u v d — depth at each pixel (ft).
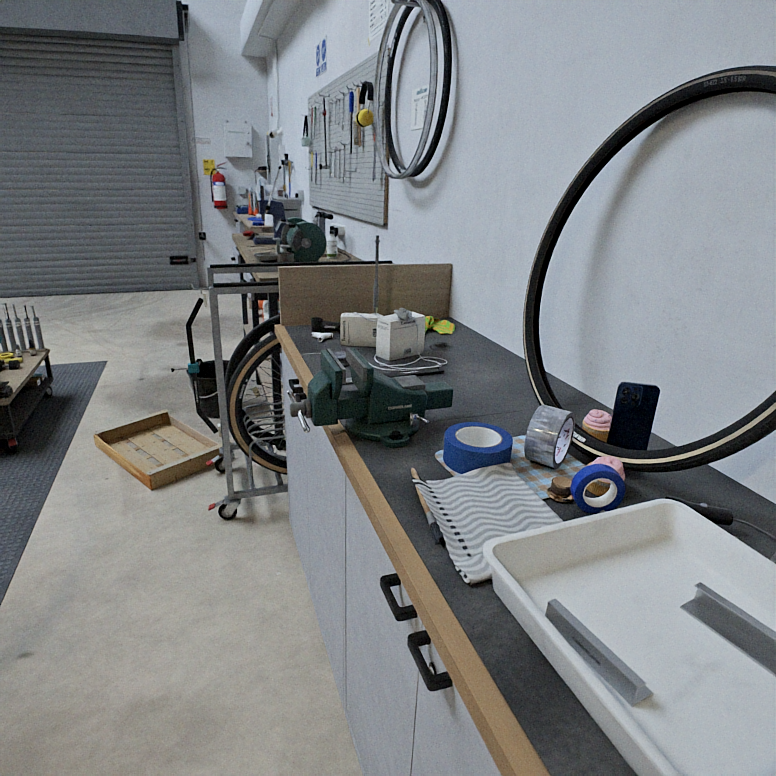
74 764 4.028
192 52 18.451
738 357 2.962
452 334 5.732
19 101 17.248
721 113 2.905
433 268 6.252
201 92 18.981
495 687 1.754
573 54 3.995
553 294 4.534
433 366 4.699
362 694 3.659
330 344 5.262
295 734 4.358
